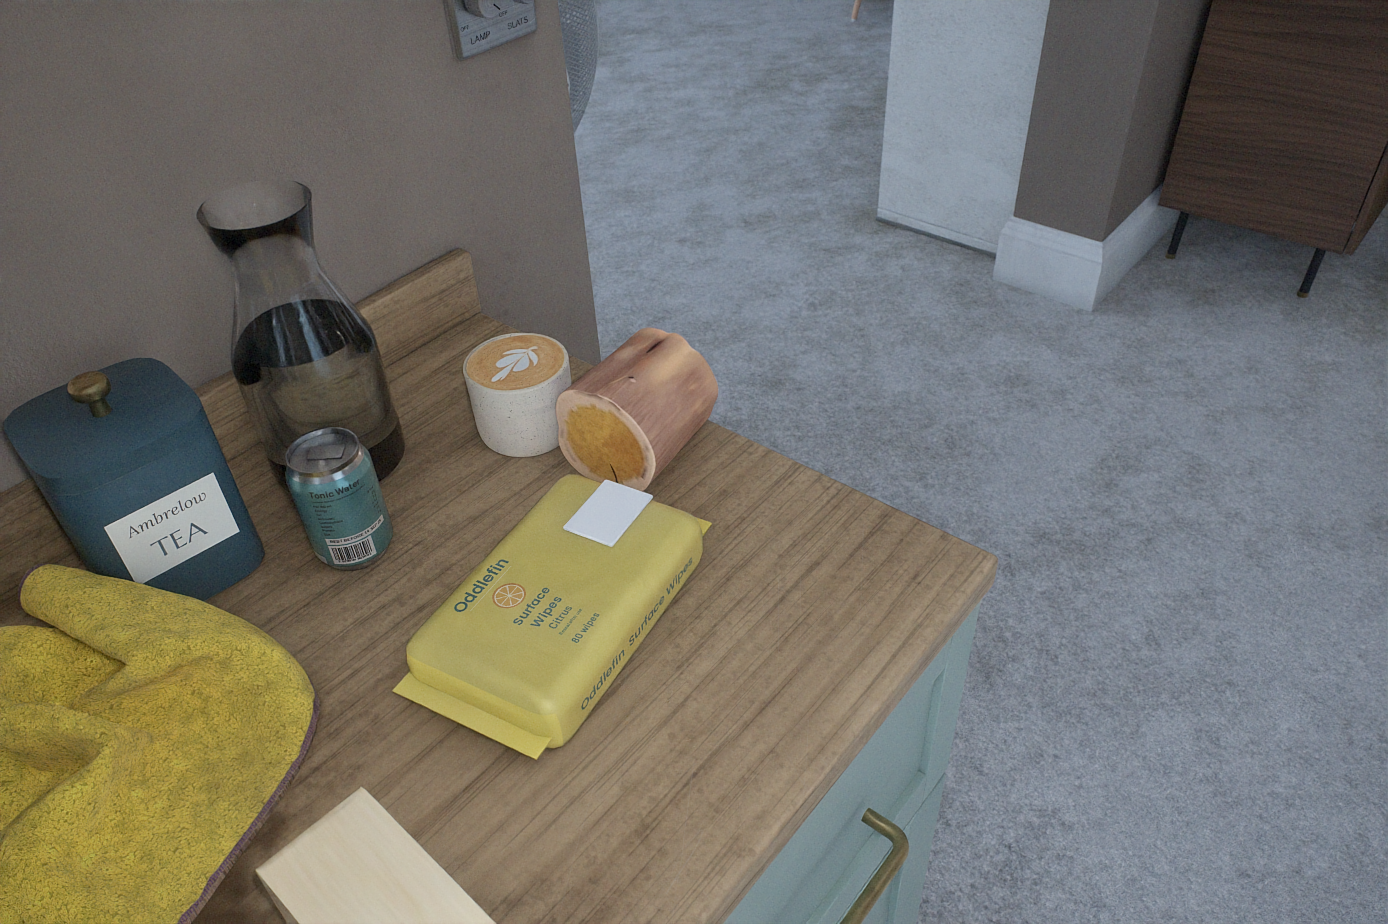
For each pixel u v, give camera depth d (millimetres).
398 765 584
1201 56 2343
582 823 553
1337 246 2373
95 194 658
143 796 569
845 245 2795
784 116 3446
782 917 661
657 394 721
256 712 600
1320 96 2237
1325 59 2196
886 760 710
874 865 775
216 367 772
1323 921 1397
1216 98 2370
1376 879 1437
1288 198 2385
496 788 571
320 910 447
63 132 630
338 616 669
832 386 2328
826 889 720
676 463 769
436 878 456
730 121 3432
